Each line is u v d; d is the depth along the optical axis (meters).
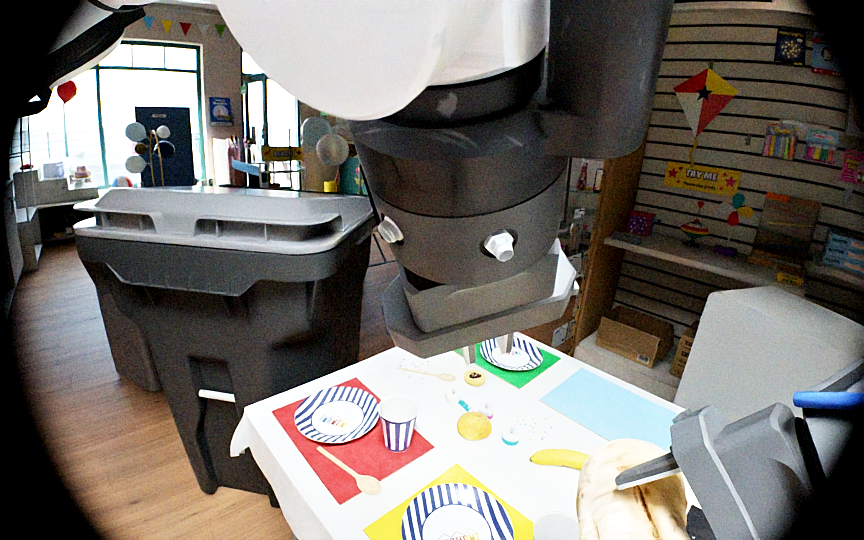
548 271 0.204
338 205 1.198
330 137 2.249
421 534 0.581
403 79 0.079
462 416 0.824
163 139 4.499
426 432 0.810
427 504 0.630
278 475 0.717
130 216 0.973
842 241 1.529
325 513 0.607
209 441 1.309
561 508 0.645
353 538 0.569
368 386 0.944
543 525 0.540
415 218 0.144
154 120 4.368
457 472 0.709
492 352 1.125
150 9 4.379
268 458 0.753
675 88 2.139
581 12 0.094
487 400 0.925
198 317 1.066
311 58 0.086
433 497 0.642
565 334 2.637
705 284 2.261
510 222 0.143
